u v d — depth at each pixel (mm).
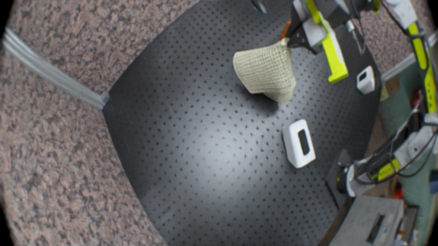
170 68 487
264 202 421
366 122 455
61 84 241
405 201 821
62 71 240
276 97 404
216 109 464
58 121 205
